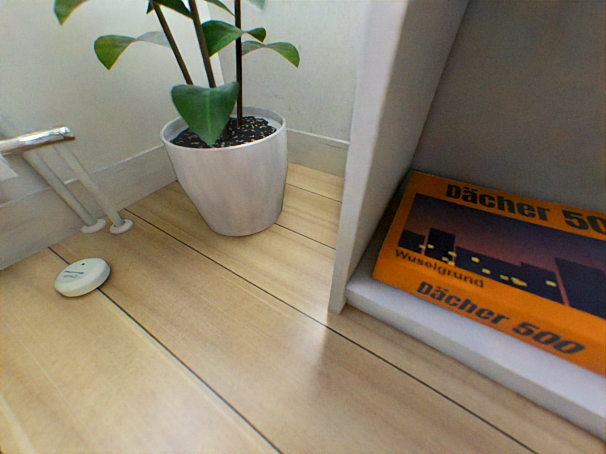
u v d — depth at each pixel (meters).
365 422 0.269
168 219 0.534
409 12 0.136
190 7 0.267
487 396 0.288
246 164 0.369
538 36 0.337
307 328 0.348
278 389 0.293
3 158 0.331
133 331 0.348
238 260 0.444
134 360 0.319
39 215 0.449
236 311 0.369
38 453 0.260
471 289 0.250
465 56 0.382
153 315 0.366
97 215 0.526
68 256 0.457
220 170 0.362
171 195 0.603
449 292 0.263
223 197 0.397
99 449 0.259
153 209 0.561
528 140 0.402
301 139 0.652
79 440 0.265
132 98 0.515
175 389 0.294
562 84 0.351
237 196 0.399
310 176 0.662
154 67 0.531
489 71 0.378
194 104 0.274
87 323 0.359
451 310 0.277
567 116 0.366
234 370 0.309
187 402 0.285
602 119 0.352
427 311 0.282
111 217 0.488
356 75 0.497
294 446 0.255
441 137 0.463
